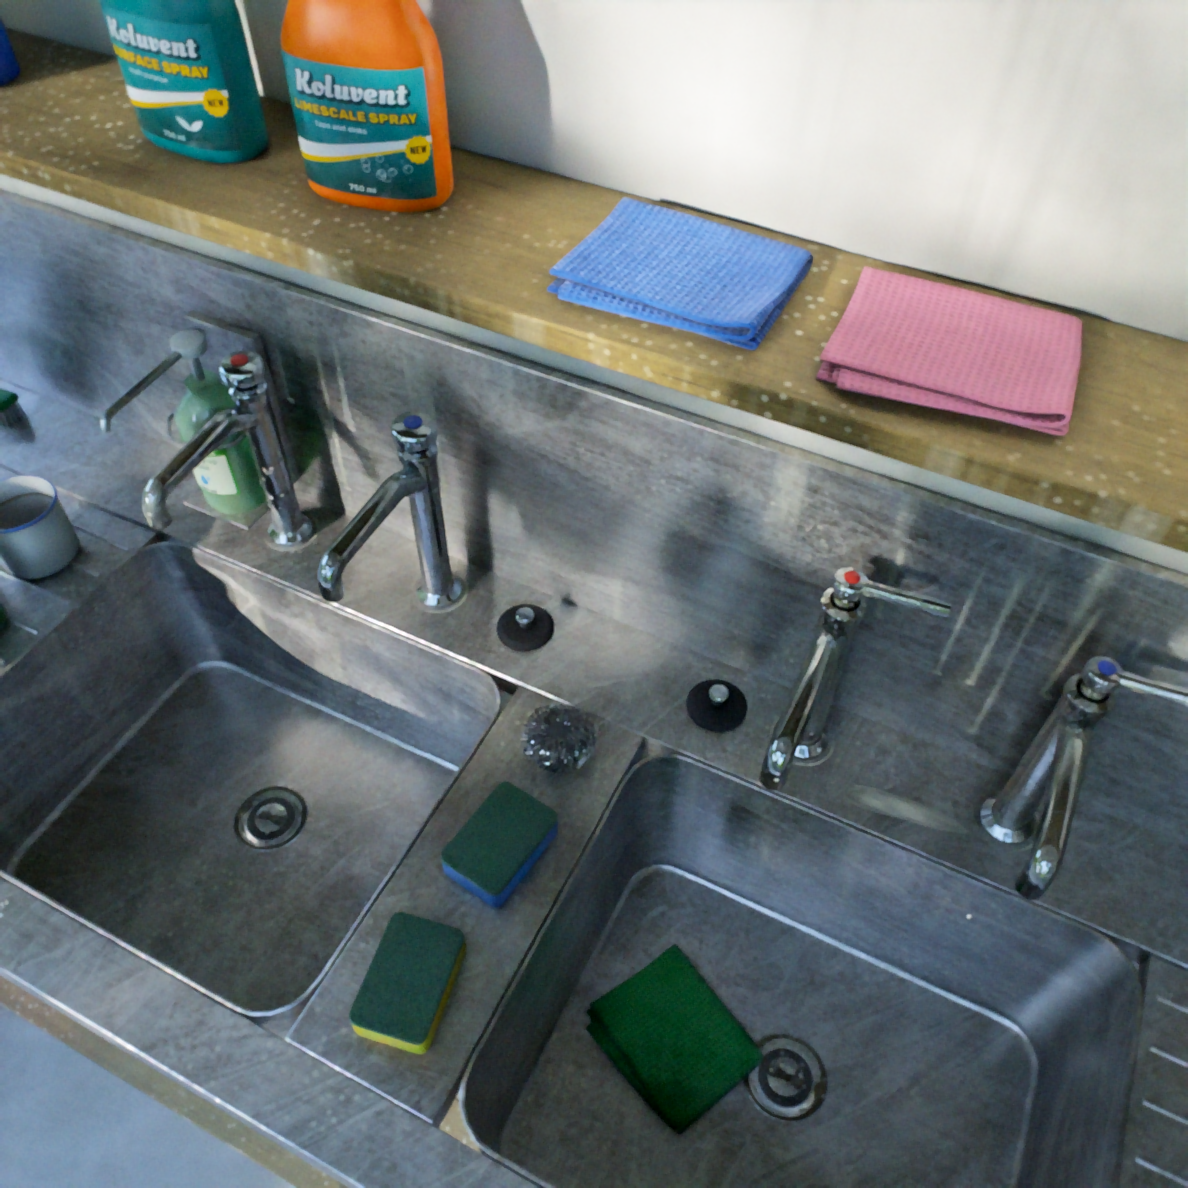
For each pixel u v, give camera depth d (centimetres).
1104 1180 78.4
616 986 104.7
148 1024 83.1
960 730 98.1
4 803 110.5
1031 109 59.9
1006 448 57.8
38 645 108.0
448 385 97.0
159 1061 81.3
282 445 114.5
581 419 92.2
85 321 117.2
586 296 65.2
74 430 129.5
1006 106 60.4
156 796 119.2
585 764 99.5
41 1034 168.2
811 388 61.0
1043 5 56.1
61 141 78.8
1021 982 99.3
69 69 87.0
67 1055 166.1
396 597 112.7
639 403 88.1
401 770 122.0
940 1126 98.0
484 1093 87.2
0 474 125.0
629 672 106.7
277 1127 78.4
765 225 72.6
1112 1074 84.9
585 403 90.6
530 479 101.1
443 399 98.7
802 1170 95.4
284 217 72.3
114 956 86.6
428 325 94.7
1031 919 92.3
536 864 92.7
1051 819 74.5
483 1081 86.0
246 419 102.9
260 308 101.7
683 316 63.7
